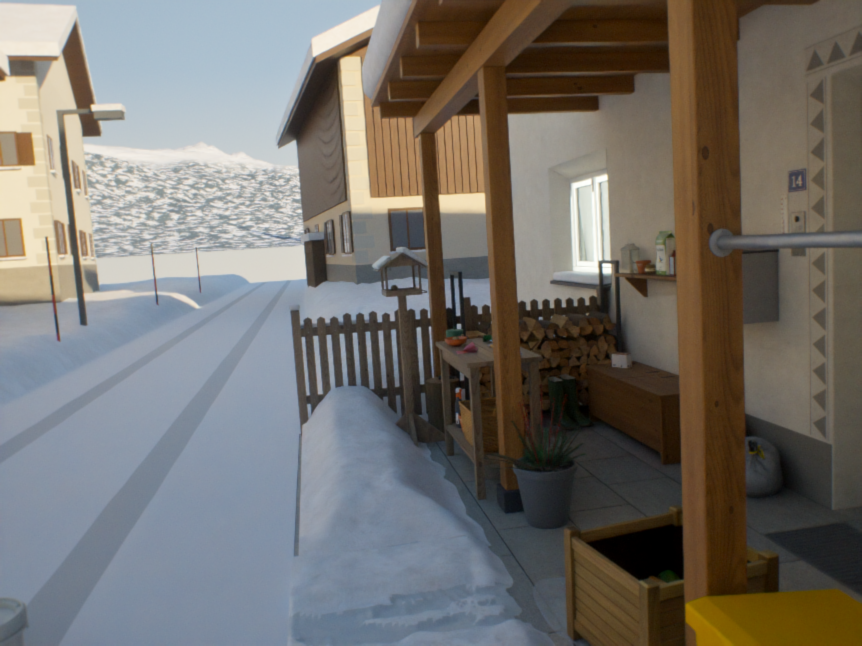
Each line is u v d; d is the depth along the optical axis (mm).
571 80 5257
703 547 1852
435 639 2529
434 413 5600
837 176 3424
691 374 1844
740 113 4088
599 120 6016
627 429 4960
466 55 3896
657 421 4506
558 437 3810
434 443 5315
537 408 4087
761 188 3958
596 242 6738
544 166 7473
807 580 2904
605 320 5764
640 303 5546
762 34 3834
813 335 3638
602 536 2604
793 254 3723
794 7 3570
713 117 1733
